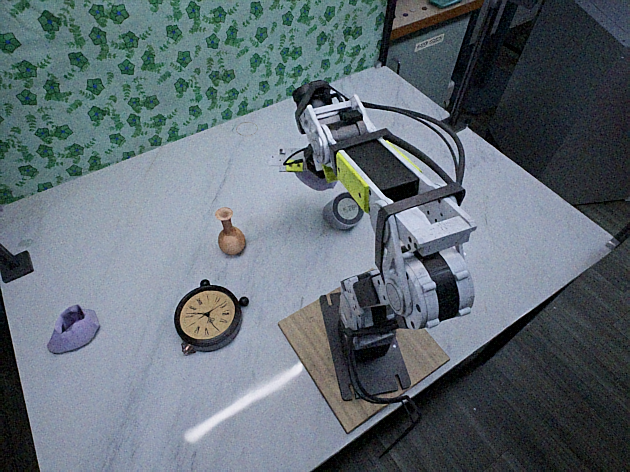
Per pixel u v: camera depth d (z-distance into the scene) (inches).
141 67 37.36
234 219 38.48
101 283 34.37
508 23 89.83
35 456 54.35
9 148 36.00
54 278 34.65
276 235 37.39
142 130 41.86
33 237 37.18
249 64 43.32
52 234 37.39
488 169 42.50
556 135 65.99
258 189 40.75
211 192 40.50
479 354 61.78
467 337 31.63
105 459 26.63
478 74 101.86
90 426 27.80
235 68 42.74
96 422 27.95
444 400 58.71
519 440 55.65
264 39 42.22
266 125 46.60
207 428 27.74
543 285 34.37
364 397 28.35
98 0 31.93
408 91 50.52
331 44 47.42
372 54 52.12
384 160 19.13
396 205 16.04
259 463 26.51
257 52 42.84
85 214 38.79
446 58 67.07
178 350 30.96
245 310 32.94
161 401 28.77
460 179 17.02
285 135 45.59
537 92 69.40
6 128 34.74
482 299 33.58
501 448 55.06
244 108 47.01
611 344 63.73
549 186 73.73
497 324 32.28
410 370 29.48
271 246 36.66
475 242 36.98
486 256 36.08
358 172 18.38
